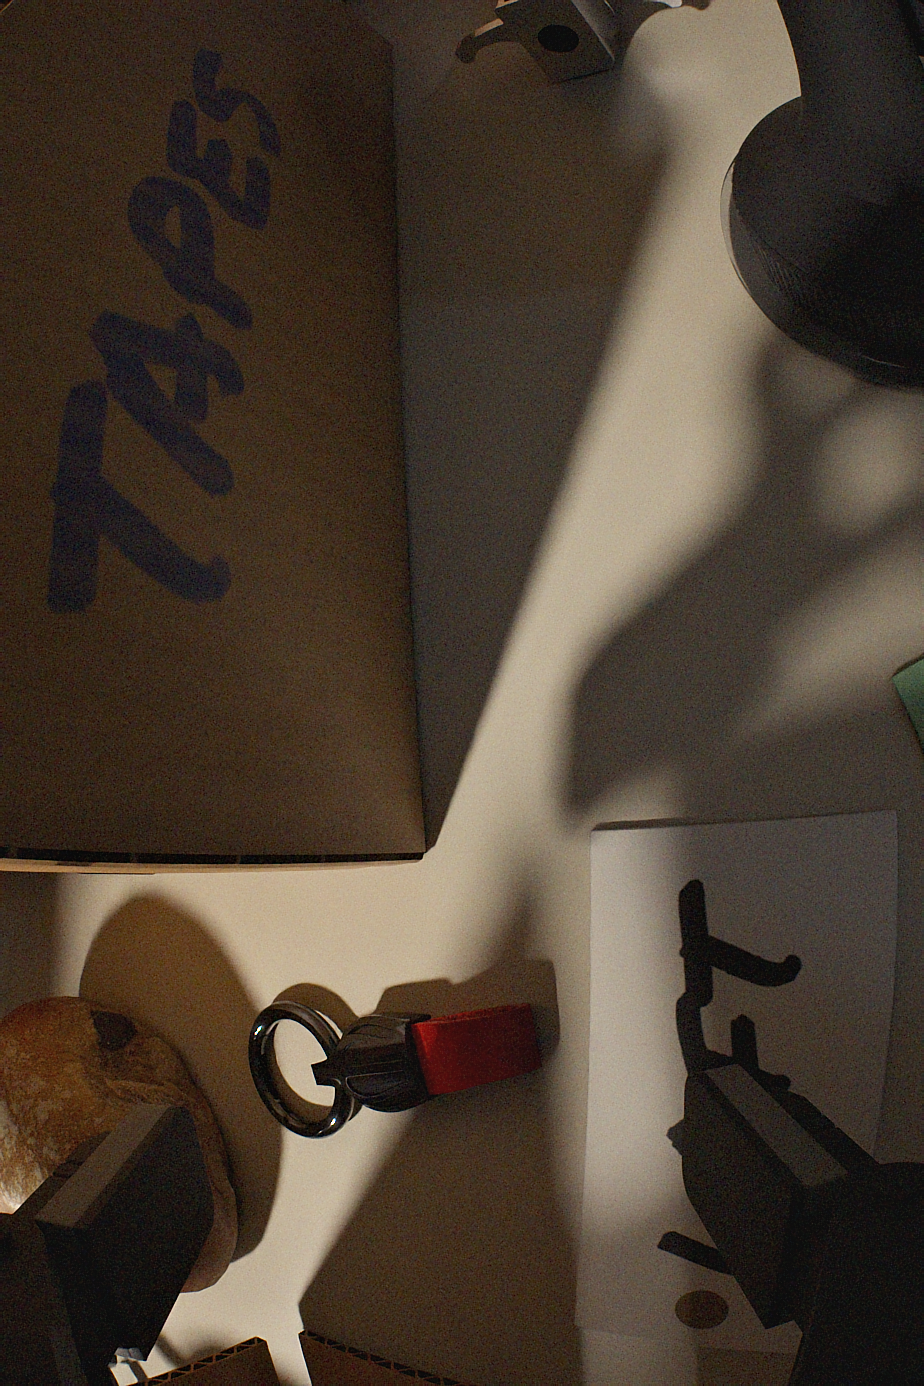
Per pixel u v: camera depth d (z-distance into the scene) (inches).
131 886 7.88
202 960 7.01
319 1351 5.31
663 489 5.03
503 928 5.23
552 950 4.99
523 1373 4.31
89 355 3.64
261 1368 5.07
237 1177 6.41
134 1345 1.98
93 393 3.66
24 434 3.25
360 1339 5.25
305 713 4.77
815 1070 3.78
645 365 5.23
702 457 4.89
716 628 4.69
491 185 6.45
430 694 5.89
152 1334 2.15
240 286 4.79
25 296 3.24
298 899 6.37
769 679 4.45
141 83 3.96
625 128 5.62
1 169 2.99
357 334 6.00
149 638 3.84
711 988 4.27
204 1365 4.64
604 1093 4.52
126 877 7.96
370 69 7.32
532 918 5.12
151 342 4.05
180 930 7.27
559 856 5.08
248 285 4.87
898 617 4.01
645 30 5.64
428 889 5.63
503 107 6.60
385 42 7.97
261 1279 6.06
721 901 4.34
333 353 5.66
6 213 3.07
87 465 3.60
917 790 3.81
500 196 6.35
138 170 3.97
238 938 6.74
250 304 4.87
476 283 6.31
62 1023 6.65
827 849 4.02
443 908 5.54
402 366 6.65
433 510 6.15
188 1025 7.05
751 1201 2.48
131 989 7.71
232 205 4.79
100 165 3.67
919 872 3.72
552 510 5.52
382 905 5.85
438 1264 4.99
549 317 5.79
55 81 3.24
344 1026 5.89
